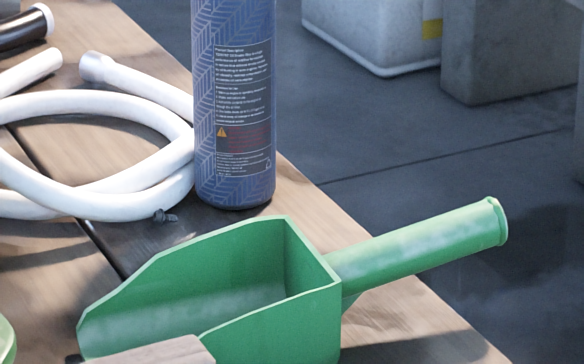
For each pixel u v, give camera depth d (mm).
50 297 930
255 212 1030
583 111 2853
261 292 911
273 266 908
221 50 985
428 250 881
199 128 1018
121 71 1200
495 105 3242
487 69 3212
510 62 3234
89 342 873
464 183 2911
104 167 1091
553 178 2932
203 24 985
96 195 985
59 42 1308
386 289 940
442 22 3386
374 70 3375
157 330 886
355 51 3436
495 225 893
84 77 1220
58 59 1241
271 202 1043
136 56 1280
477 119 3177
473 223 890
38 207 1004
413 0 3329
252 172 1020
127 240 995
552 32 3258
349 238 998
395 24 3327
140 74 1194
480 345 884
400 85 3337
